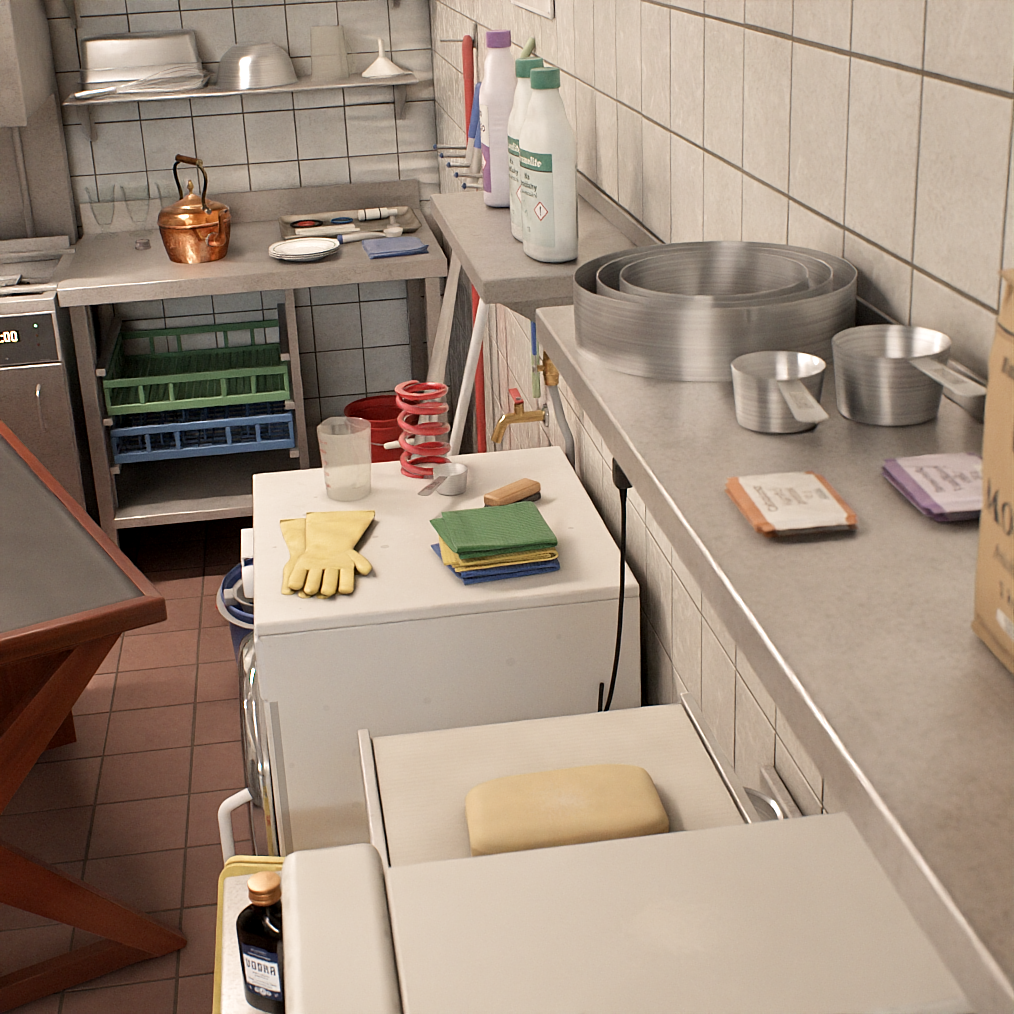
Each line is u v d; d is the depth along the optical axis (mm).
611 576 2227
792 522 939
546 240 2043
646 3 1975
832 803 1536
